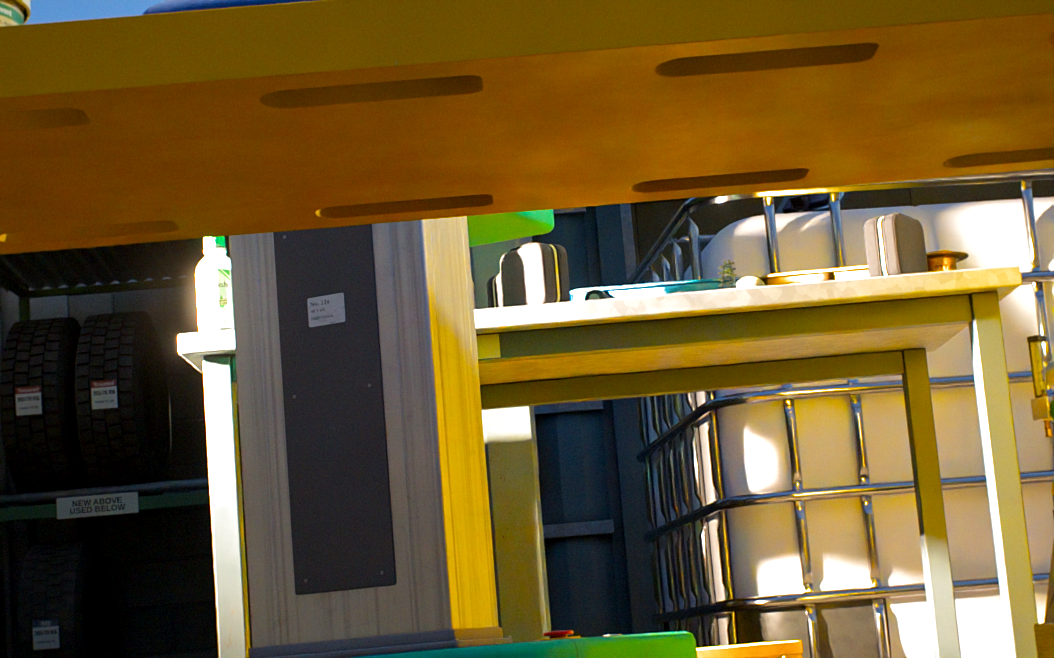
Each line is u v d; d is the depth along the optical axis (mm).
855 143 1437
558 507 5935
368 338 2083
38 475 7668
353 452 2075
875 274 2819
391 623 2035
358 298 2094
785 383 3309
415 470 2044
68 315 8615
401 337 2069
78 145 1271
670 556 4783
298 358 2116
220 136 1278
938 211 4187
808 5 1167
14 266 8127
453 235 2145
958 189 8499
